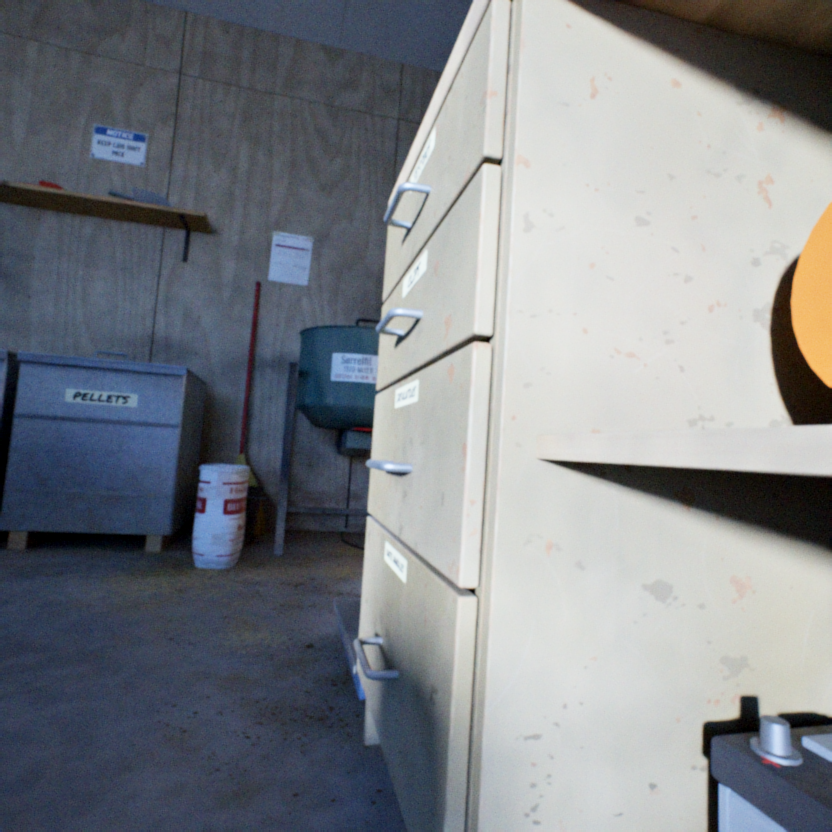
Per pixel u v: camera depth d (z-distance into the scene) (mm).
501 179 463
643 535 444
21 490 2082
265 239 3057
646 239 462
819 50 515
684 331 465
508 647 411
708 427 465
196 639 1276
